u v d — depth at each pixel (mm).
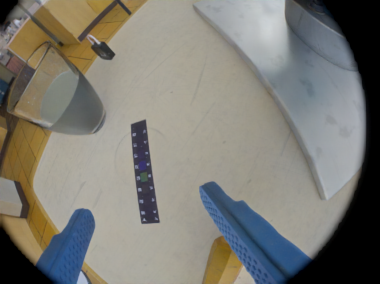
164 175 165
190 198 148
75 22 1723
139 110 204
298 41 147
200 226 135
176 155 168
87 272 831
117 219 163
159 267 129
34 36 1798
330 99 114
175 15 257
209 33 214
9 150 1914
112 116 216
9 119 2358
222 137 159
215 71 188
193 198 147
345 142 96
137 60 240
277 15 170
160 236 142
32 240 1051
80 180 198
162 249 136
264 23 172
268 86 149
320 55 129
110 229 161
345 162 90
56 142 244
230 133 158
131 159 184
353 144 90
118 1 657
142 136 188
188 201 148
